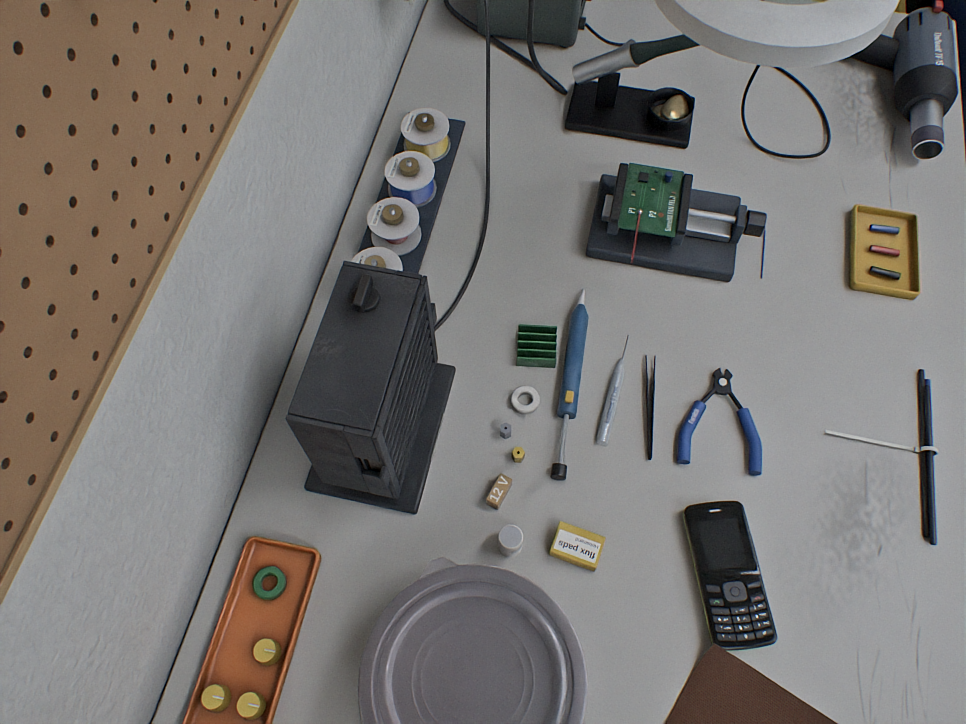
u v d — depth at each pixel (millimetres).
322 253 856
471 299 845
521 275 859
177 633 678
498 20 997
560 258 869
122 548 560
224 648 679
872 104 973
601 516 734
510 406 787
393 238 837
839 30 542
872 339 820
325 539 726
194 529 672
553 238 882
